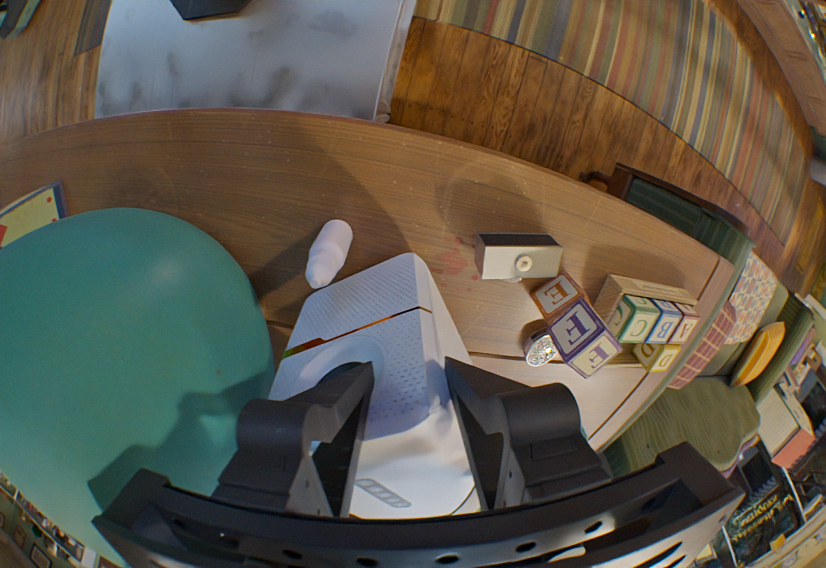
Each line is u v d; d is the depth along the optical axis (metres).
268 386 0.190
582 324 0.214
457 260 0.256
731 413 0.839
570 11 0.624
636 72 0.716
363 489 0.144
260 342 0.195
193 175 0.200
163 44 0.219
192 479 0.086
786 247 1.122
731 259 0.379
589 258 0.260
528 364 0.331
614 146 0.881
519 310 0.287
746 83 0.606
